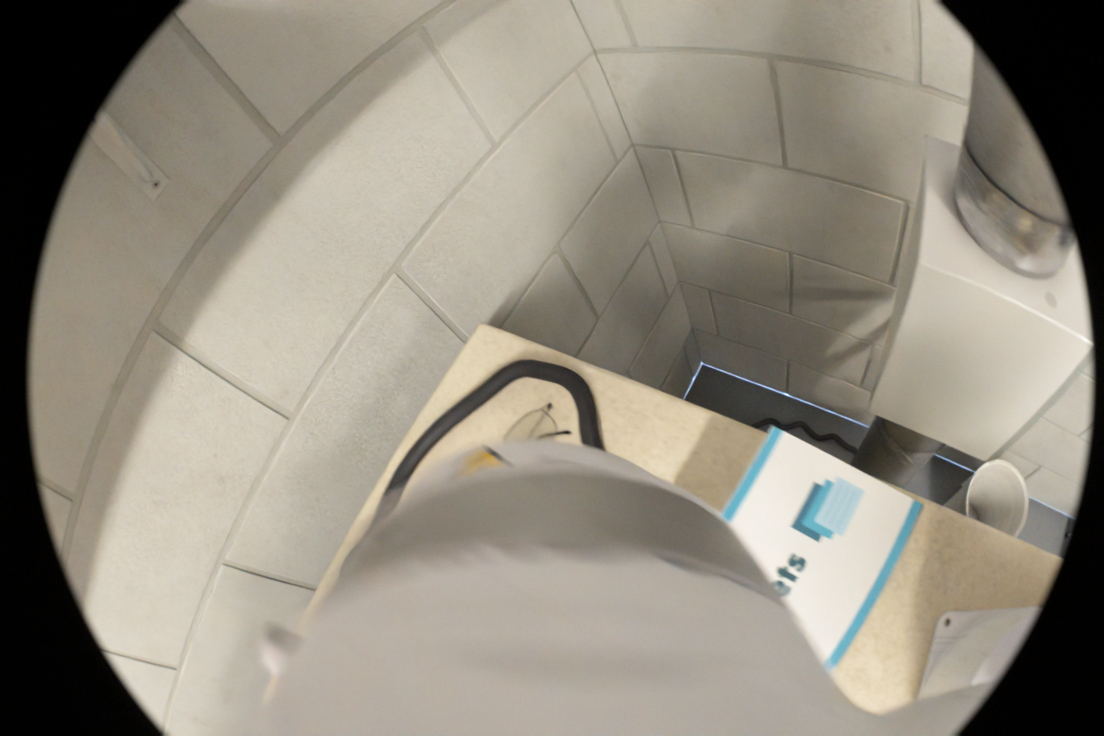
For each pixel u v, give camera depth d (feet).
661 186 2.793
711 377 4.621
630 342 3.347
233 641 1.464
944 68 1.024
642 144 2.557
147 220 0.892
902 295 1.005
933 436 1.143
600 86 2.192
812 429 3.979
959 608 0.664
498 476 0.199
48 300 0.669
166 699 1.142
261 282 1.285
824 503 0.733
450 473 0.215
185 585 1.250
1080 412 1.596
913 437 1.363
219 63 0.861
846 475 0.737
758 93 1.777
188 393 1.169
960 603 0.668
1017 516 2.159
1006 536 0.674
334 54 1.147
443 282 1.904
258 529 1.507
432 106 1.534
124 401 0.974
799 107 1.706
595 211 2.536
